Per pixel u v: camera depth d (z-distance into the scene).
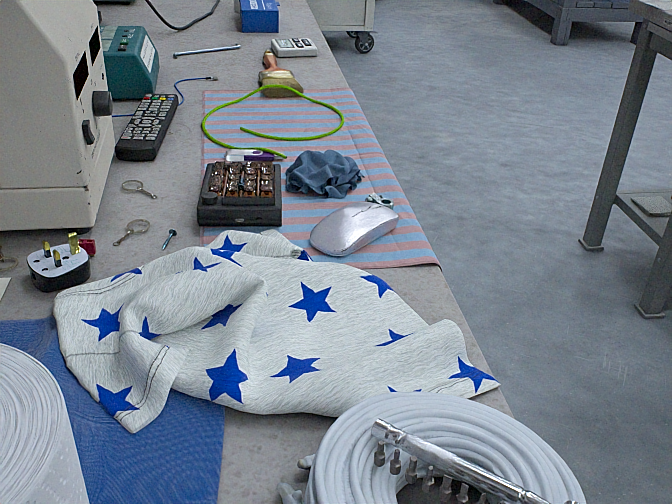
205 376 0.533
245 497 0.471
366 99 3.712
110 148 0.859
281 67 1.252
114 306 0.615
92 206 0.726
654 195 2.411
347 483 0.418
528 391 1.871
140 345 0.542
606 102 3.851
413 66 4.237
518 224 2.641
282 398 0.520
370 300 0.653
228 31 1.434
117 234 0.746
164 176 0.867
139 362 0.536
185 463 0.489
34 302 0.640
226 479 0.482
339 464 0.428
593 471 1.650
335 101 1.112
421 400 0.477
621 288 2.308
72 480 0.228
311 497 0.412
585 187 2.937
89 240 0.701
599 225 2.459
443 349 0.577
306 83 1.185
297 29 1.472
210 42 1.362
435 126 3.435
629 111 2.230
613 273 2.383
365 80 3.974
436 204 2.746
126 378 0.551
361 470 0.429
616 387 1.900
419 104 3.685
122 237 0.734
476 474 0.411
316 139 0.984
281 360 0.572
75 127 0.671
